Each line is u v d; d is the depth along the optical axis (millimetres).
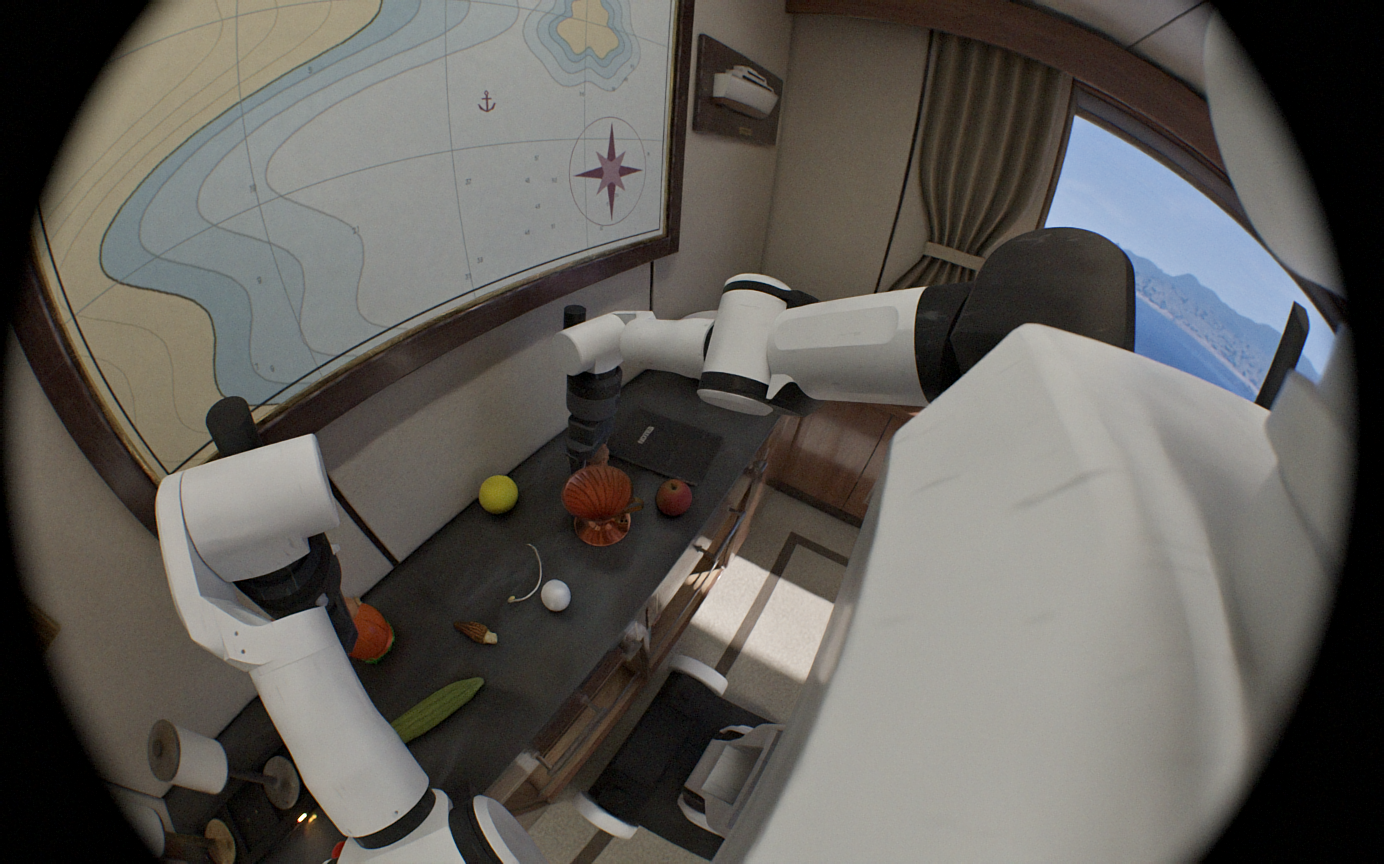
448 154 335
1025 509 52
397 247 341
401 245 344
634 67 478
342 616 232
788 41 837
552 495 677
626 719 1014
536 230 507
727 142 851
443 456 545
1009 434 69
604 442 728
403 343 389
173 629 159
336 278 292
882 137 915
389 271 346
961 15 485
